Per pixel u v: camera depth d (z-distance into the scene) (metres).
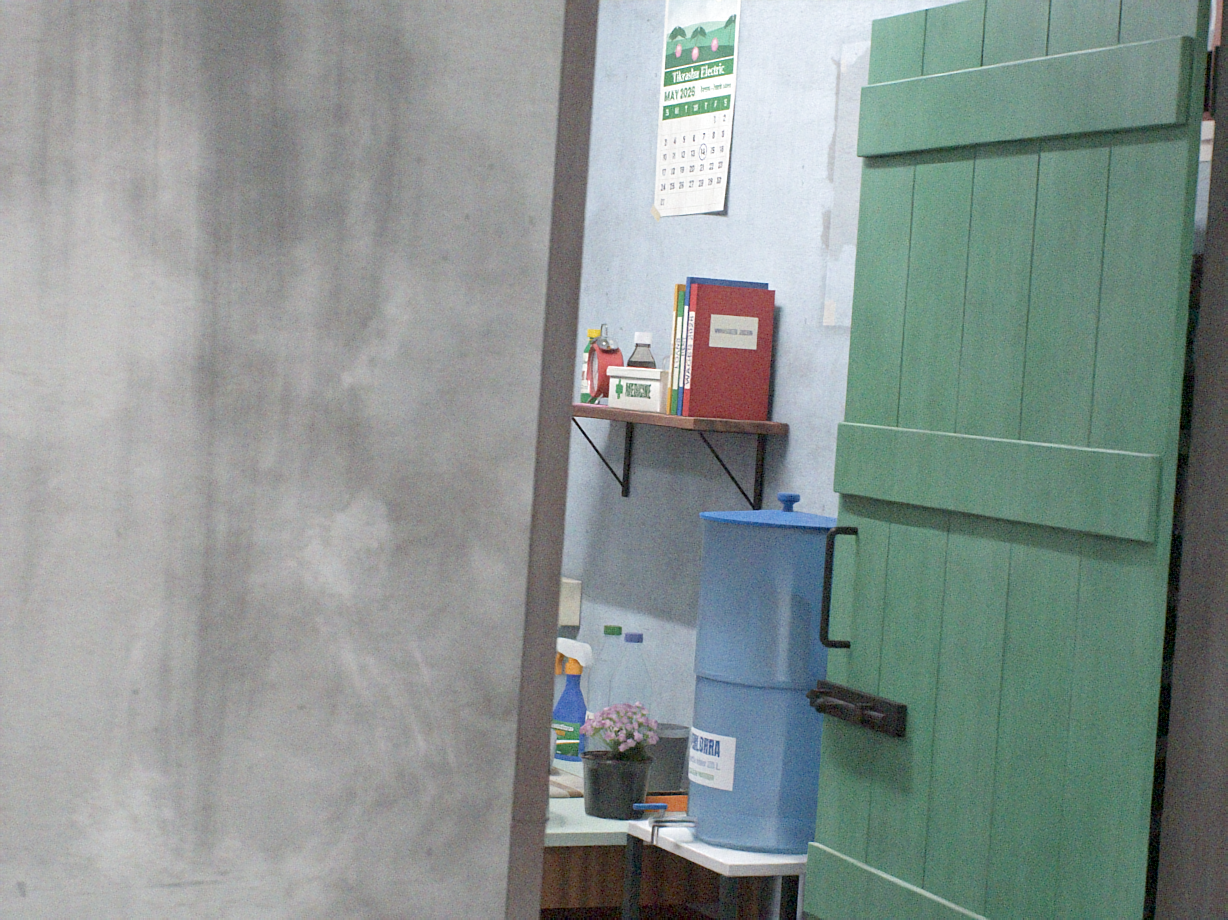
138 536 2.338
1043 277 3.256
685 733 4.627
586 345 5.173
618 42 5.103
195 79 2.335
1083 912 3.099
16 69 2.267
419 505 2.450
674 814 4.439
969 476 3.375
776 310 4.484
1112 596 3.074
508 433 2.483
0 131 2.264
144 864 2.358
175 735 2.363
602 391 4.831
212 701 2.376
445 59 2.434
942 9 3.535
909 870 3.502
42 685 2.309
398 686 2.452
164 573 2.350
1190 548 2.975
